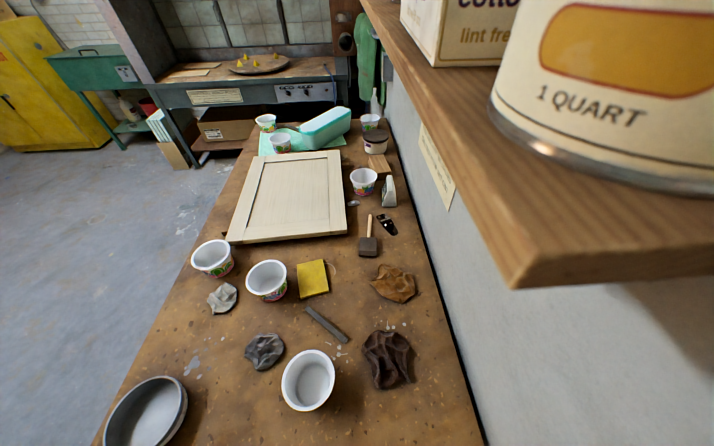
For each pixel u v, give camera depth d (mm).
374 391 487
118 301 1550
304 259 708
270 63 2114
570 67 79
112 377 1262
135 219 2053
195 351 545
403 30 276
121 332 1417
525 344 322
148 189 2326
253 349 536
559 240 69
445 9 156
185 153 2492
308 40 2323
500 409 392
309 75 2016
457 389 486
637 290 188
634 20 65
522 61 95
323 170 952
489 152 100
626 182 83
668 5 60
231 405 477
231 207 867
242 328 577
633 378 195
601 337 219
